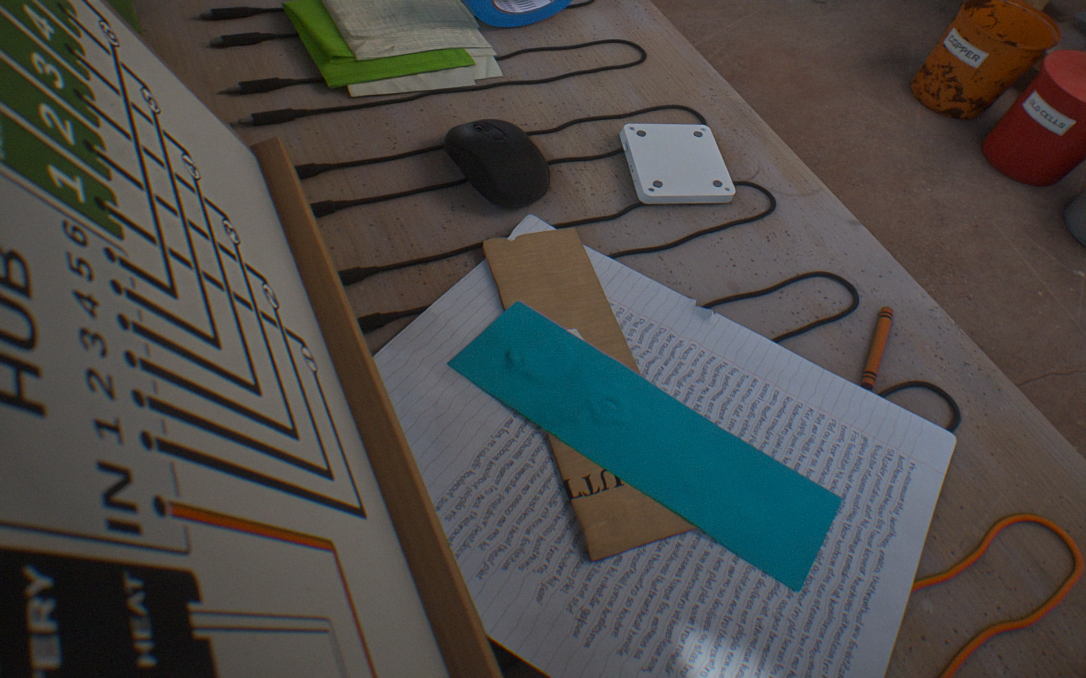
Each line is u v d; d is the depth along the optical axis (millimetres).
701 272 665
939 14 2793
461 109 751
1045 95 2035
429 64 772
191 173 336
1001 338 1744
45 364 173
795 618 476
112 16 352
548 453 520
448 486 486
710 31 2411
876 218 1948
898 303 685
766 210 731
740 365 600
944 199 2054
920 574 516
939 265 1872
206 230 314
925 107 2348
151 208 275
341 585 252
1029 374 1686
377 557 294
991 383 642
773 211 737
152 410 204
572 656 433
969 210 2042
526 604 448
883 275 706
